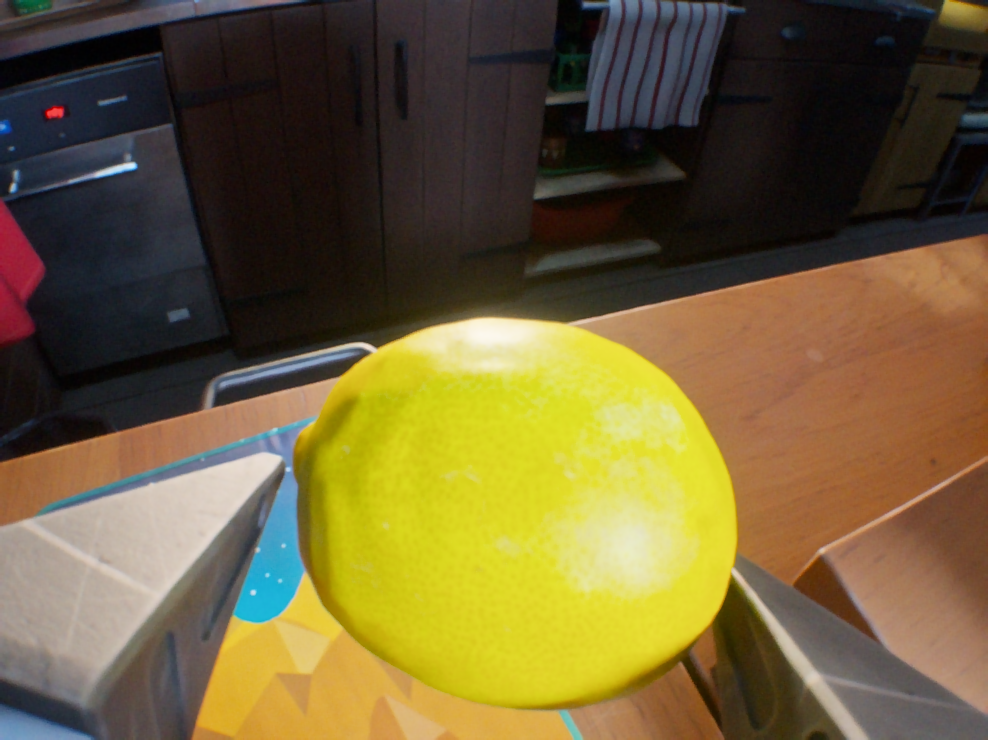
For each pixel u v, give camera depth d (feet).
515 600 0.242
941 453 1.101
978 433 1.143
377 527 0.258
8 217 3.030
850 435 1.116
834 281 1.439
